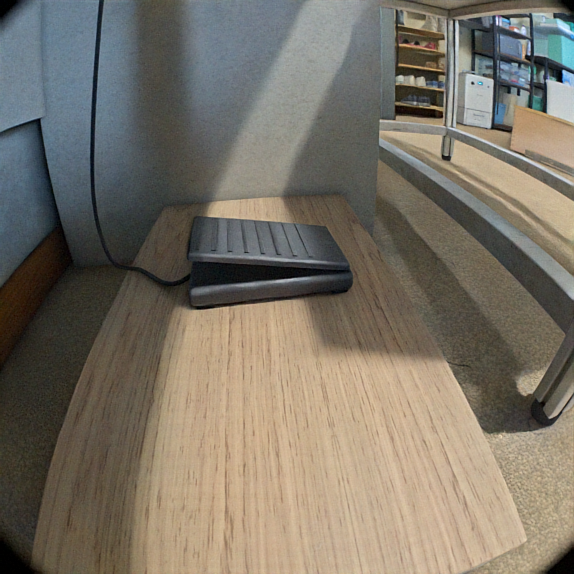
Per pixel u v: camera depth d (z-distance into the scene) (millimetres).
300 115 491
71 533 129
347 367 252
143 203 540
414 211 767
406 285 516
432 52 2372
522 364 360
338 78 462
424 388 229
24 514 196
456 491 158
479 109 2406
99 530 136
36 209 488
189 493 167
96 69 251
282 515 157
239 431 206
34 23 311
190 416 215
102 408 215
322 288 321
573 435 256
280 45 427
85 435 193
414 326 287
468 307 464
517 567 157
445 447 186
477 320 438
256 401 227
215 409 221
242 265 335
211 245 299
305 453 192
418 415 210
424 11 898
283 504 163
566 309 251
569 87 1127
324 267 311
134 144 485
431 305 472
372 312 305
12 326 395
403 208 781
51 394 335
